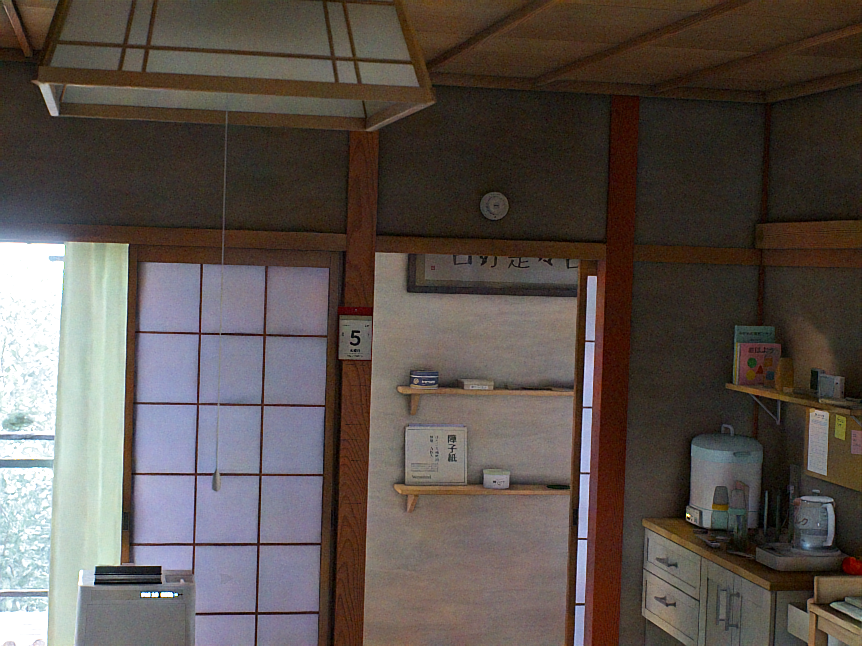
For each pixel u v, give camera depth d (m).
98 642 5.283
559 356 6.825
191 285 5.591
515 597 6.835
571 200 5.814
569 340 6.830
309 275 5.672
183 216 5.540
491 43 4.862
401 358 6.689
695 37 4.599
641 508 5.922
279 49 2.213
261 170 5.586
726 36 4.559
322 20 2.236
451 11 4.266
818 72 5.306
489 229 5.758
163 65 2.174
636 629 5.939
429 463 6.689
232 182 5.568
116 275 6.208
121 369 6.198
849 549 5.229
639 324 5.887
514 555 6.825
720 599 5.153
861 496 5.156
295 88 2.195
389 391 6.685
